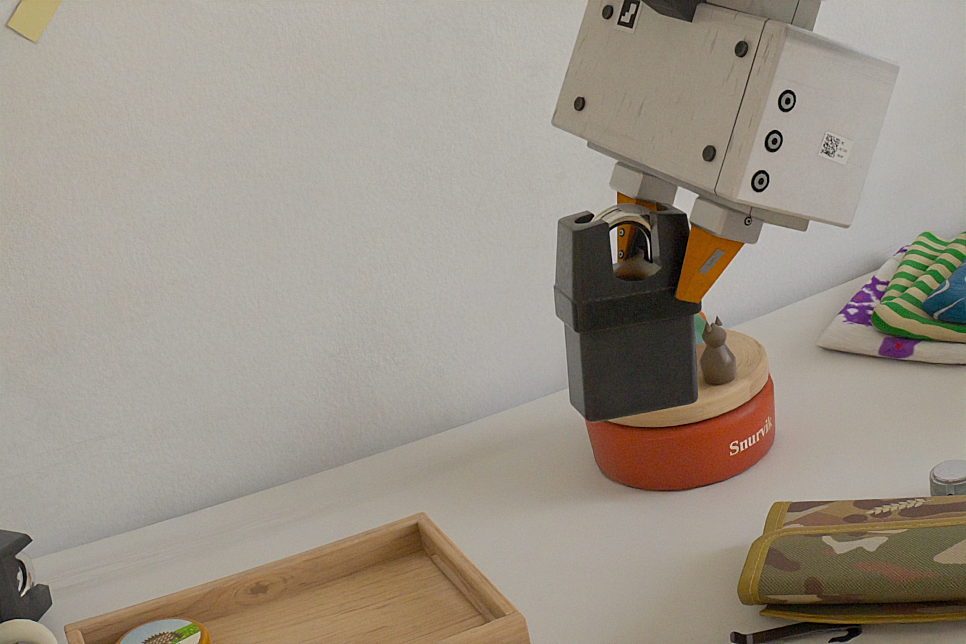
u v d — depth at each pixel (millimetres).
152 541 823
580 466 834
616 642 652
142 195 846
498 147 929
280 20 869
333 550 739
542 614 687
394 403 918
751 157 524
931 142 1063
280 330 885
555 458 849
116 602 757
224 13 856
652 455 779
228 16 857
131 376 852
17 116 815
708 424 774
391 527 752
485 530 780
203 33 852
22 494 831
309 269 889
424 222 915
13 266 820
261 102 869
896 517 665
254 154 870
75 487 844
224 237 867
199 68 853
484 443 885
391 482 855
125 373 850
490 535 773
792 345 938
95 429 846
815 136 536
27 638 620
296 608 718
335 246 894
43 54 818
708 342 783
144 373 855
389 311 911
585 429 879
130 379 852
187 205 857
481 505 809
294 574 732
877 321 892
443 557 723
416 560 749
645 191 609
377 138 898
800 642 621
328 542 794
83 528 847
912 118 1054
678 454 775
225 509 852
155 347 856
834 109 538
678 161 555
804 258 1027
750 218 561
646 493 788
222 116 860
